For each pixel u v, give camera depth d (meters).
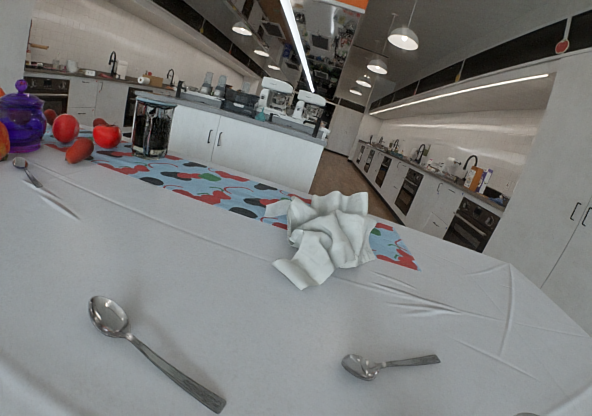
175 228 0.334
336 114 10.710
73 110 2.260
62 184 0.322
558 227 1.044
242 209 0.468
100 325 0.156
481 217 1.796
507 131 2.411
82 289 0.182
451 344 0.272
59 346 0.128
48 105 2.002
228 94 2.353
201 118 1.739
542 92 1.598
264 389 0.167
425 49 4.801
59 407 0.093
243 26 4.027
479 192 2.270
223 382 0.162
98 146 0.538
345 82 10.815
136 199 0.369
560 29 1.102
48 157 0.386
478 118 3.073
